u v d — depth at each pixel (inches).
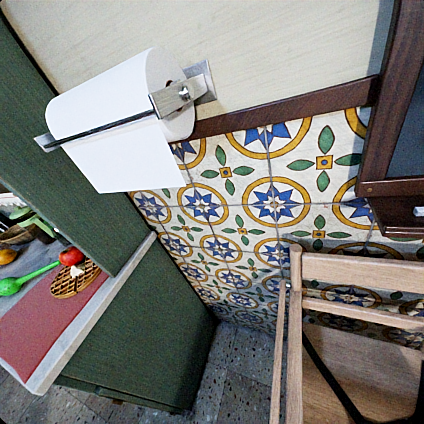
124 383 22.93
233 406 35.48
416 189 11.50
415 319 16.93
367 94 10.02
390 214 11.29
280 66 10.77
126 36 12.34
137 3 11.05
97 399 42.90
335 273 16.38
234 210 19.78
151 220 26.51
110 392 21.44
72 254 23.67
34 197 15.26
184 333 34.69
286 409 13.80
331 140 12.41
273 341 41.39
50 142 12.42
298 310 18.49
